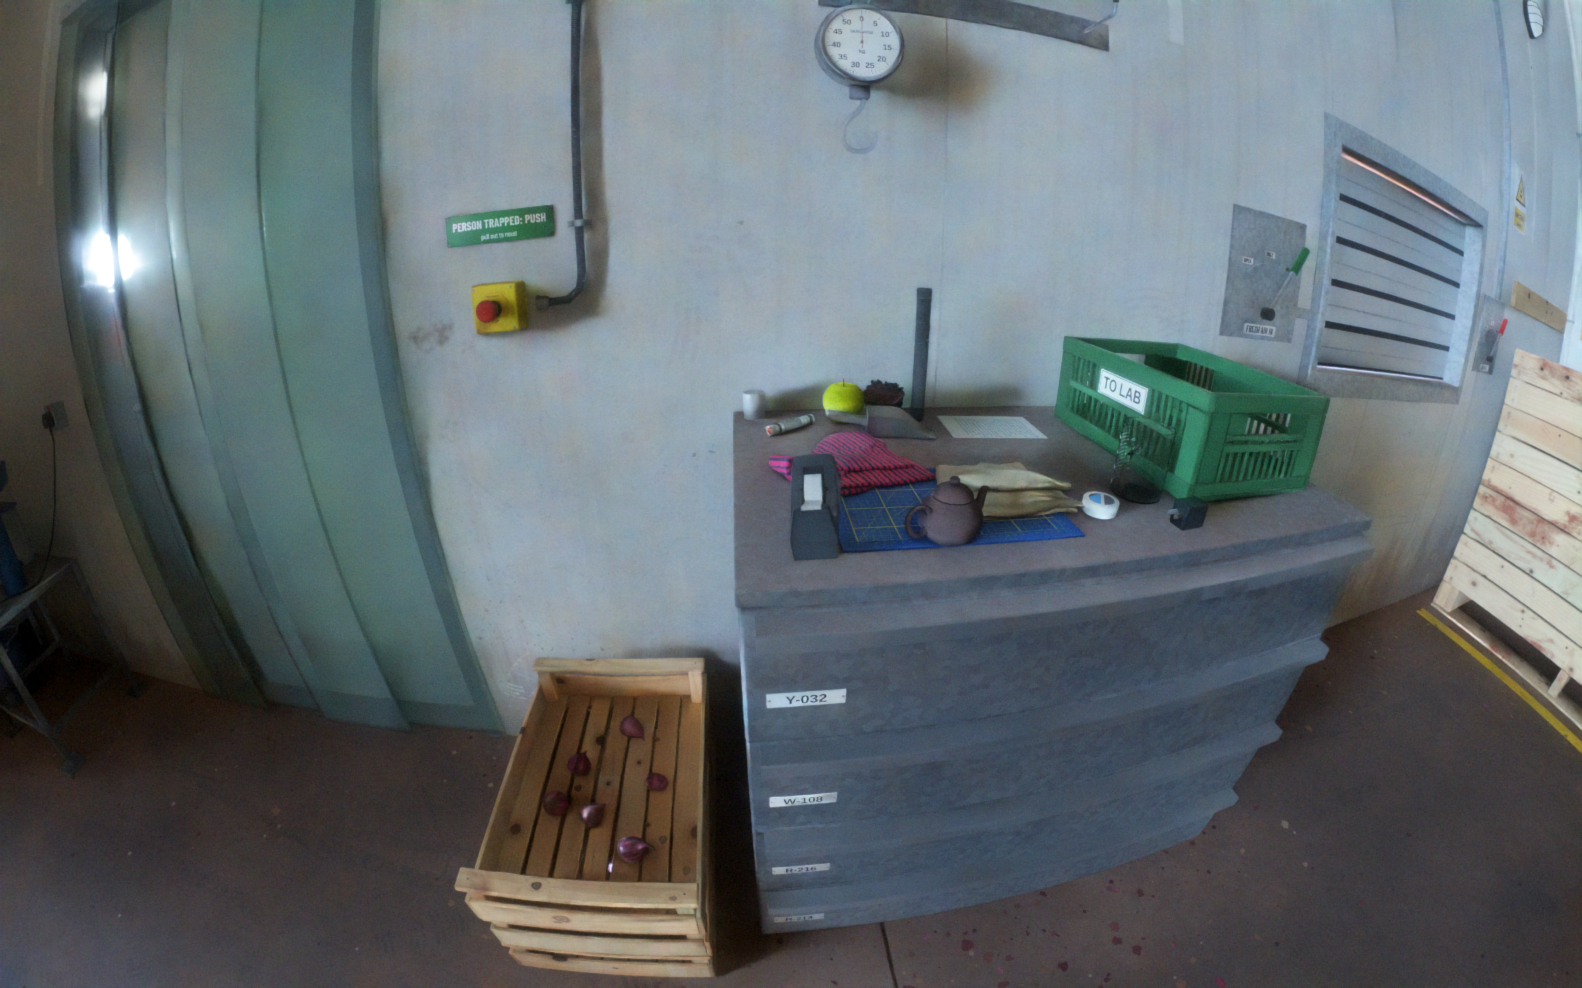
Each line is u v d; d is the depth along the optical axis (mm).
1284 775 1104
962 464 857
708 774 1132
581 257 958
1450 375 1308
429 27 772
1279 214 1028
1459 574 1462
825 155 947
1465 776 828
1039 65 897
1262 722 794
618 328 1033
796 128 925
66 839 577
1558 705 811
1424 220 1105
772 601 562
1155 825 834
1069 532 646
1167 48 880
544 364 1044
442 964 768
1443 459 1408
